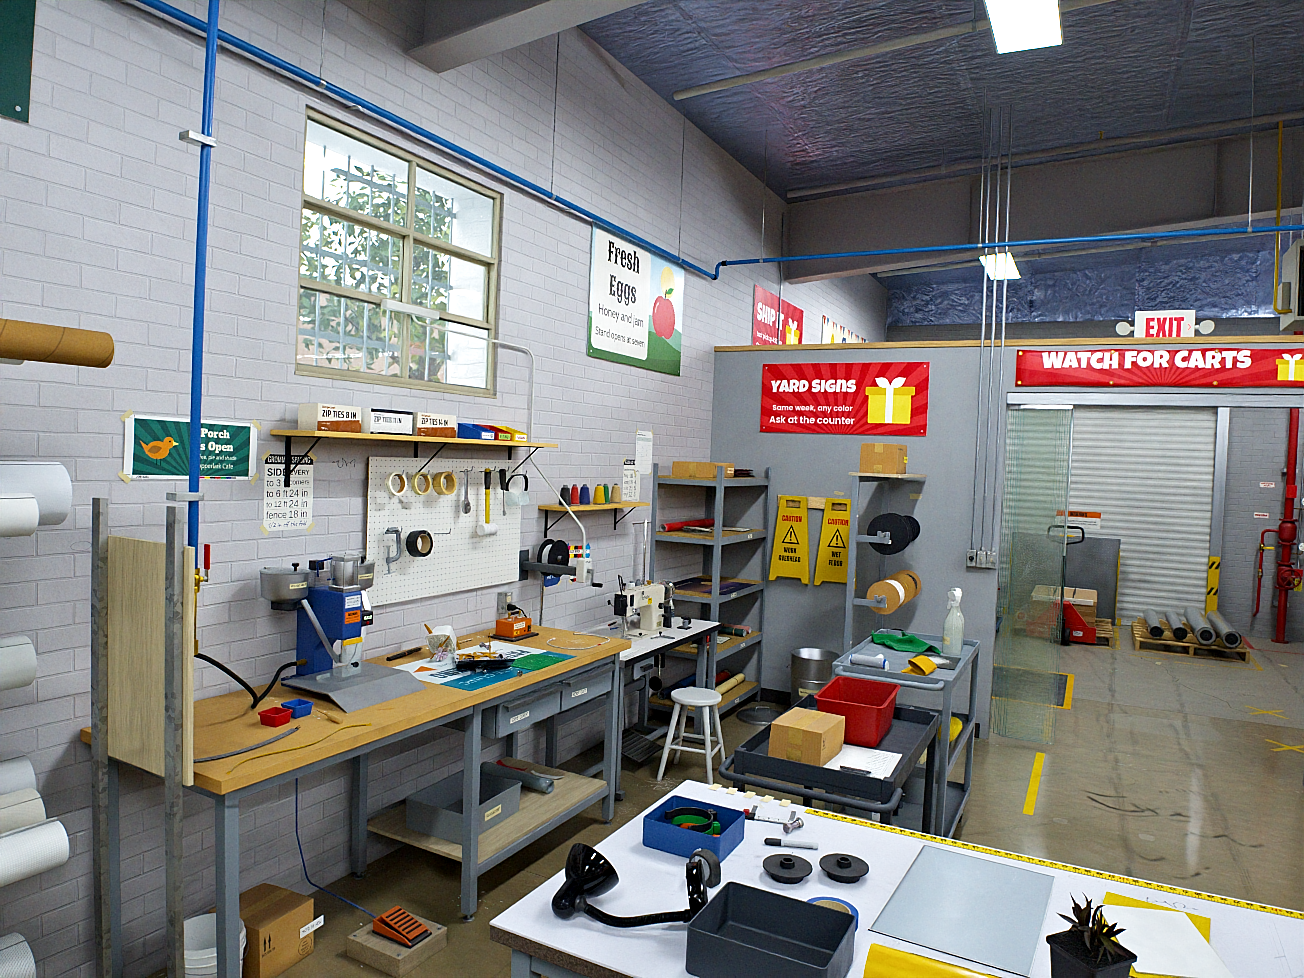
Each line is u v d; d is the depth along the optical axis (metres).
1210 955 1.562
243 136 2.880
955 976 1.331
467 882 3.150
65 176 2.376
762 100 5.588
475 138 3.946
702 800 2.292
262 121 2.942
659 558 5.831
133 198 2.557
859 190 7.387
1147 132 6.085
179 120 2.671
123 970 2.627
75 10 2.361
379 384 3.502
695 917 1.531
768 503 6.236
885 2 4.404
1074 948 1.409
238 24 2.830
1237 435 9.494
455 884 3.437
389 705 2.886
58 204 2.364
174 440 2.722
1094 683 7.137
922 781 4.041
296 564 2.929
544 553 4.462
